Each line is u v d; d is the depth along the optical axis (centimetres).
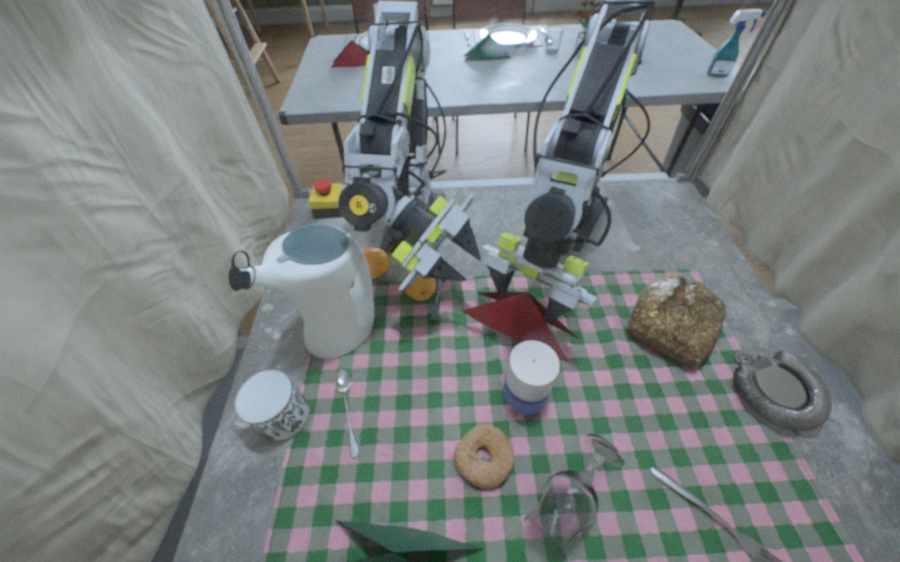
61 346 40.2
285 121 142.6
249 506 56.3
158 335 54.3
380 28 64.6
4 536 35.2
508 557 51.9
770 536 53.0
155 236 54.1
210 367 65.3
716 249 87.0
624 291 79.8
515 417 63.2
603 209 95.0
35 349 37.2
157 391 54.3
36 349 37.3
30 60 38.7
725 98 86.3
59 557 40.4
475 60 167.4
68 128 42.2
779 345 71.5
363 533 50.1
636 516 54.7
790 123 74.2
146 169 52.6
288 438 62.0
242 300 75.8
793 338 72.4
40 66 39.6
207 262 65.7
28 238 37.9
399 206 61.5
